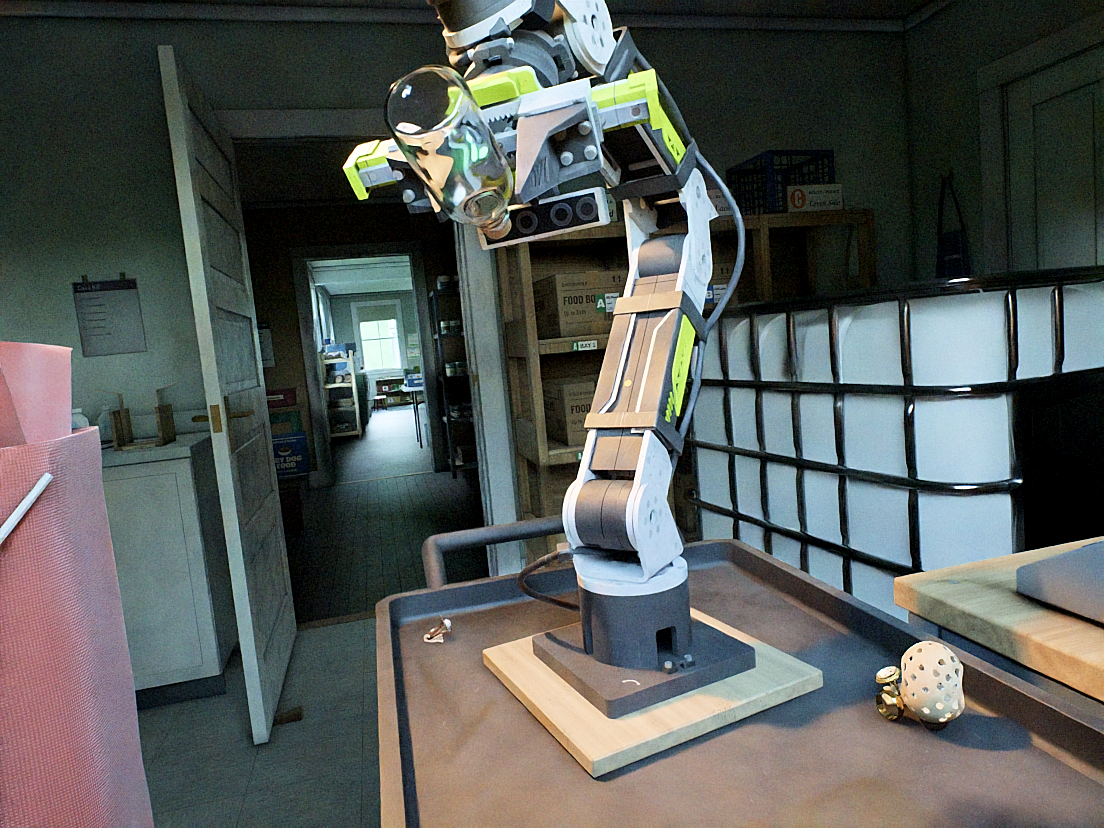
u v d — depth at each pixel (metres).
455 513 4.976
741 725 0.530
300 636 2.997
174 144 1.982
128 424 2.524
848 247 3.536
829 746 0.494
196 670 2.426
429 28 2.998
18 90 2.648
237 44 2.821
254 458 2.522
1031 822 0.405
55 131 2.687
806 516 1.983
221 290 2.249
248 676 2.128
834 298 1.747
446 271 6.625
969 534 1.560
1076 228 2.836
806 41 3.437
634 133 0.635
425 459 7.598
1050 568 0.617
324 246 6.323
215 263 2.235
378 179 0.429
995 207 3.152
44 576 0.345
